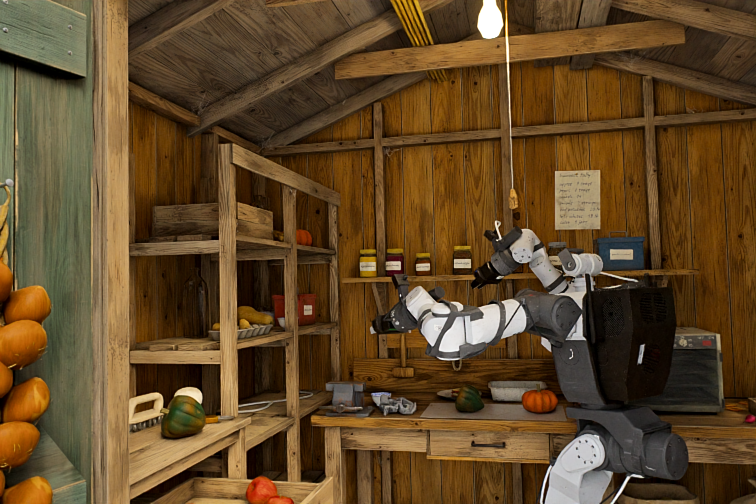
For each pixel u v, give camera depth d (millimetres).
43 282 922
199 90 2344
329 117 2993
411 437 2318
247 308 2552
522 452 2223
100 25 1067
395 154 2972
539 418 2220
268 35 2171
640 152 2719
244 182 3012
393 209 2963
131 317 1945
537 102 2830
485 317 1525
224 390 1845
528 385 2689
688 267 2655
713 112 2602
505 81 2806
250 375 3002
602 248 2529
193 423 1537
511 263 2119
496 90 2875
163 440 1533
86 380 979
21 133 903
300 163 3082
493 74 2882
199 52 2101
